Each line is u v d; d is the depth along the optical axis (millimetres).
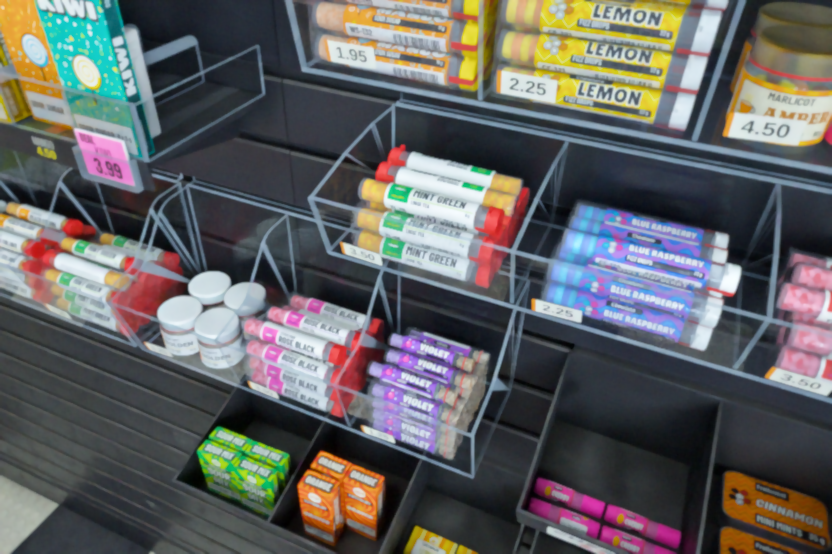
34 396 1308
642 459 668
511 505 833
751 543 575
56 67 484
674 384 613
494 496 838
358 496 783
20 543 1554
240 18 588
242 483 827
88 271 733
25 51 513
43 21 463
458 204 472
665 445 662
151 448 1215
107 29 443
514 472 796
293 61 590
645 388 631
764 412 589
